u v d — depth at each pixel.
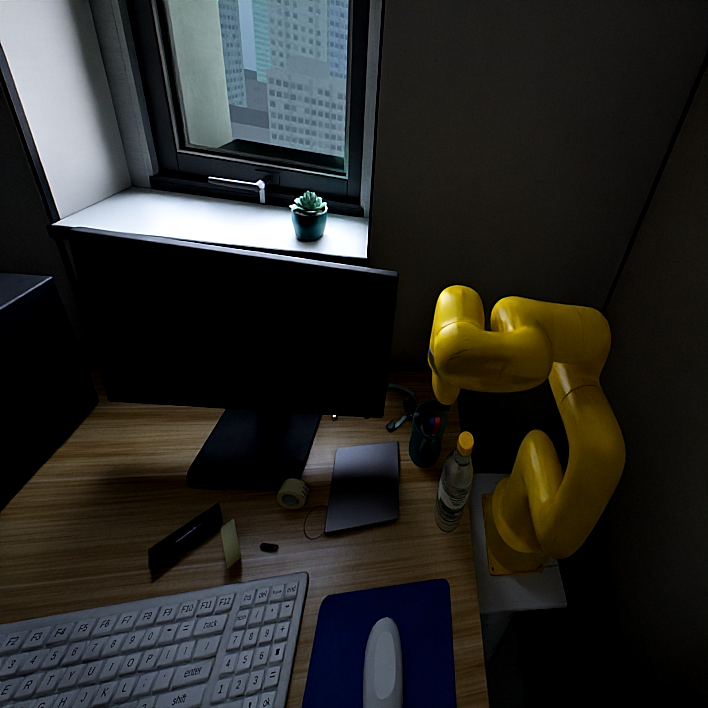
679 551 0.654
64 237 0.618
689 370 0.673
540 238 0.823
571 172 0.762
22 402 0.523
